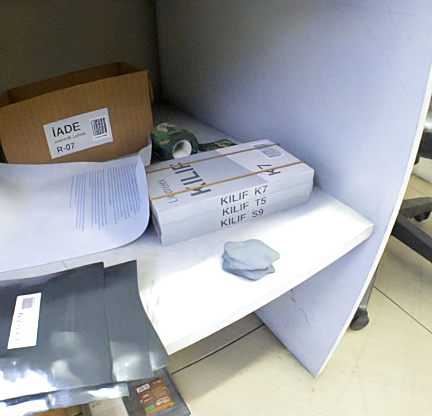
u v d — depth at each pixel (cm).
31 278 22.7
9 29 47.7
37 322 18.2
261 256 25.8
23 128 36.9
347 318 40.3
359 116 29.0
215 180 31.4
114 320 20.0
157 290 25.3
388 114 25.8
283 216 33.4
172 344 21.4
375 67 25.0
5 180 37.9
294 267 27.0
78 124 41.1
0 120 34.5
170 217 27.9
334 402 48.3
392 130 26.1
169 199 28.8
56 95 37.3
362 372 52.8
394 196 28.3
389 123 26.1
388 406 46.0
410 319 61.8
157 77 71.6
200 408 49.5
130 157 47.0
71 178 42.3
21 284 21.4
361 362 54.8
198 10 46.9
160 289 25.4
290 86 36.2
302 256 28.1
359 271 35.9
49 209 35.8
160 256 28.8
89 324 18.9
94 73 53.6
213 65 49.4
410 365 52.1
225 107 50.9
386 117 26.1
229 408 49.4
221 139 51.5
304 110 35.7
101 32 58.6
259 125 44.6
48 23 51.3
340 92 30.0
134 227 31.9
